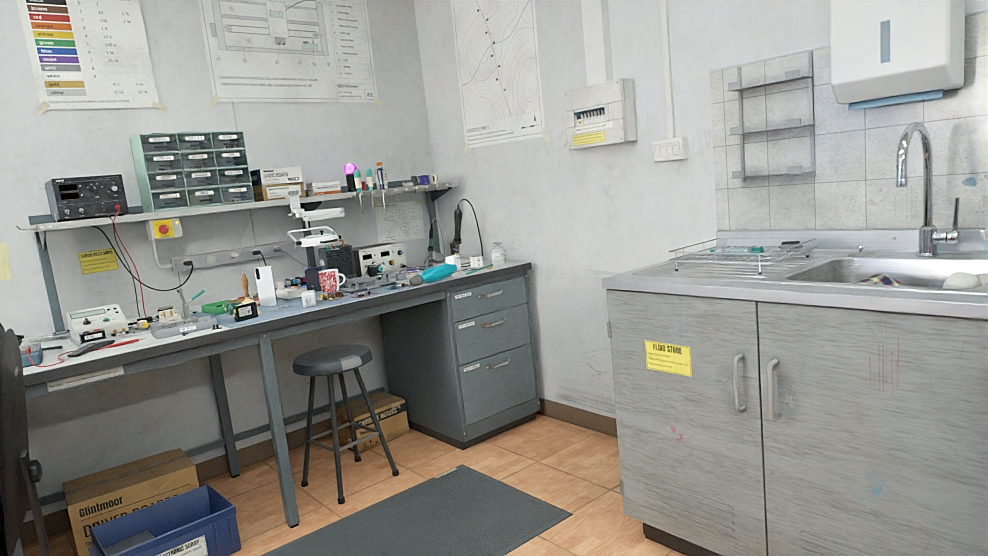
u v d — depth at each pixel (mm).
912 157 1847
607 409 2950
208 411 2936
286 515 2425
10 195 2436
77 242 2580
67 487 2431
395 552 2189
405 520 2394
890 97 1797
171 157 2530
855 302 1412
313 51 3157
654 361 1874
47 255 2468
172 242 2802
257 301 2628
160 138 2513
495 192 3275
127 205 2444
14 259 2454
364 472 2845
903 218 1892
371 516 2450
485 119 3226
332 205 3268
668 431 1882
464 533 2262
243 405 3036
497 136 3178
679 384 1822
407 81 3509
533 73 2918
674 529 1932
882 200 1925
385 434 3146
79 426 2619
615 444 2859
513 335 3087
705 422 1778
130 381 2727
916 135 1830
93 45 2576
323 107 3209
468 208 3468
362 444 3058
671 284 1769
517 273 3083
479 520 2338
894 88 1759
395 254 3223
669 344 1823
